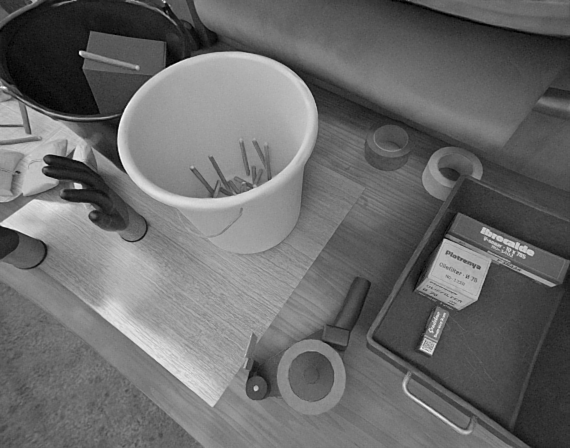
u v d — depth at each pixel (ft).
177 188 2.152
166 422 4.604
